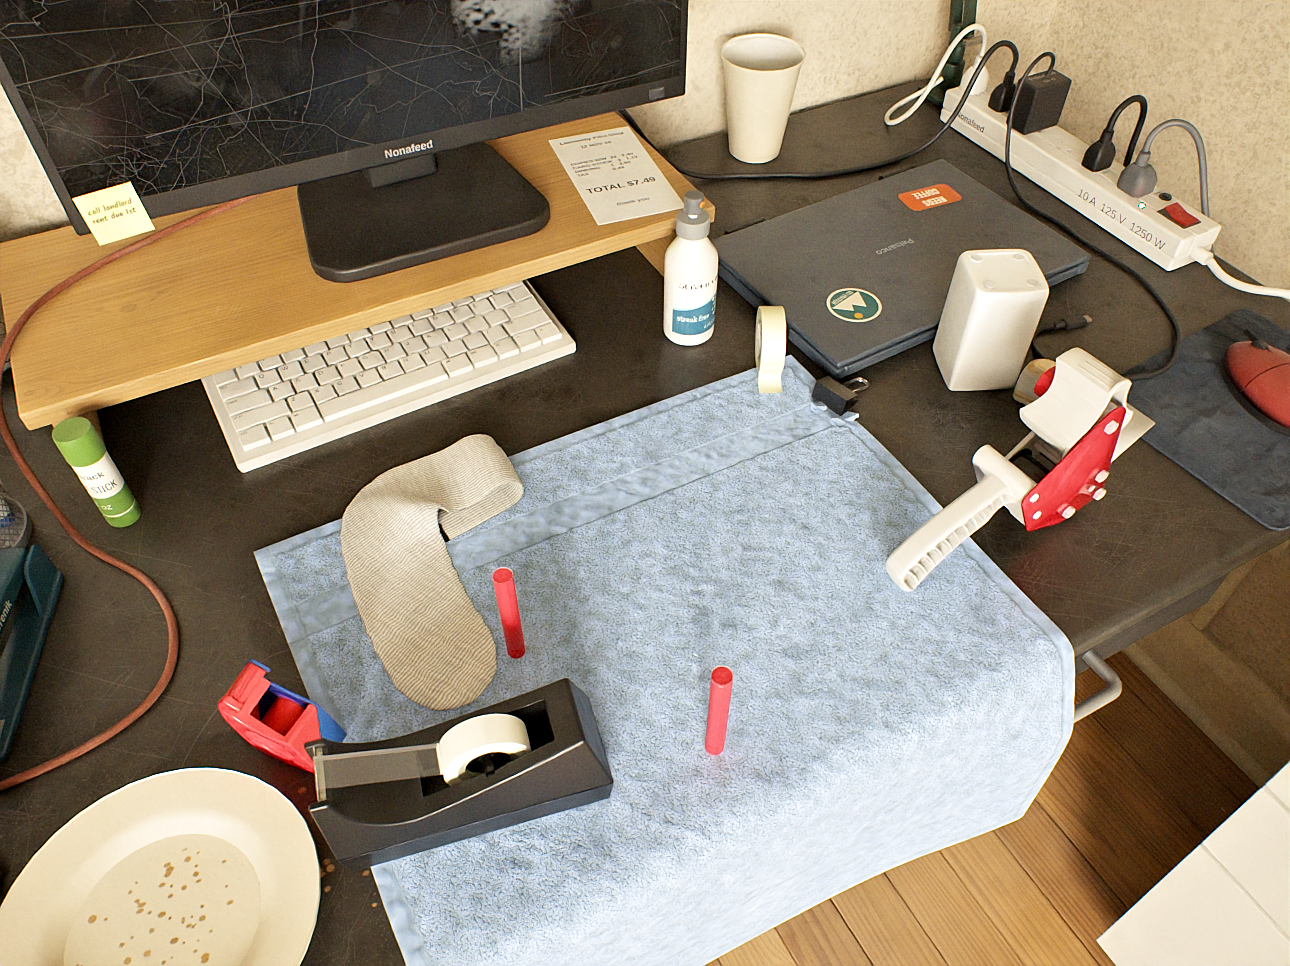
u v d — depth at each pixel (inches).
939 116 44.66
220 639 25.59
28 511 28.52
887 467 29.61
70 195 26.97
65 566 27.18
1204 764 54.65
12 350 27.85
